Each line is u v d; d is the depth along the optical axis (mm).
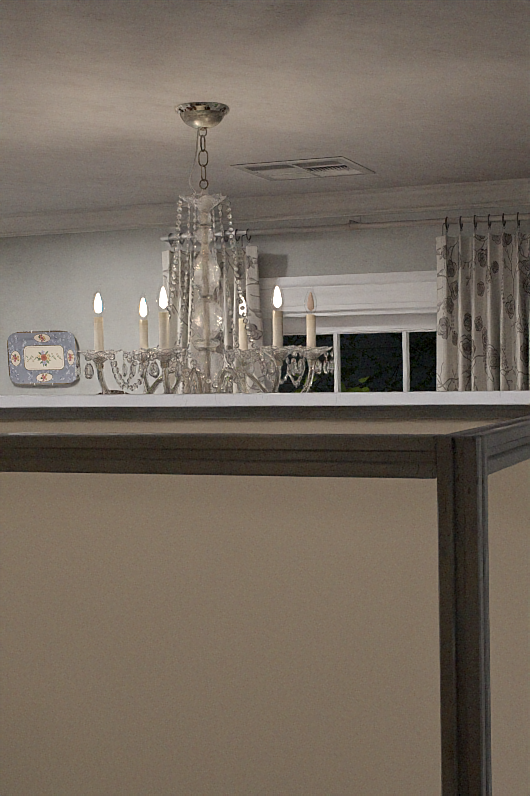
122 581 2148
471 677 900
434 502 1943
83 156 3694
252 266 4610
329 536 2008
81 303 4996
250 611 2063
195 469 974
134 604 2141
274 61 2582
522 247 4292
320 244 4640
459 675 910
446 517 903
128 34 2352
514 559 1901
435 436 908
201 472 973
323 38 2407
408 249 4524
